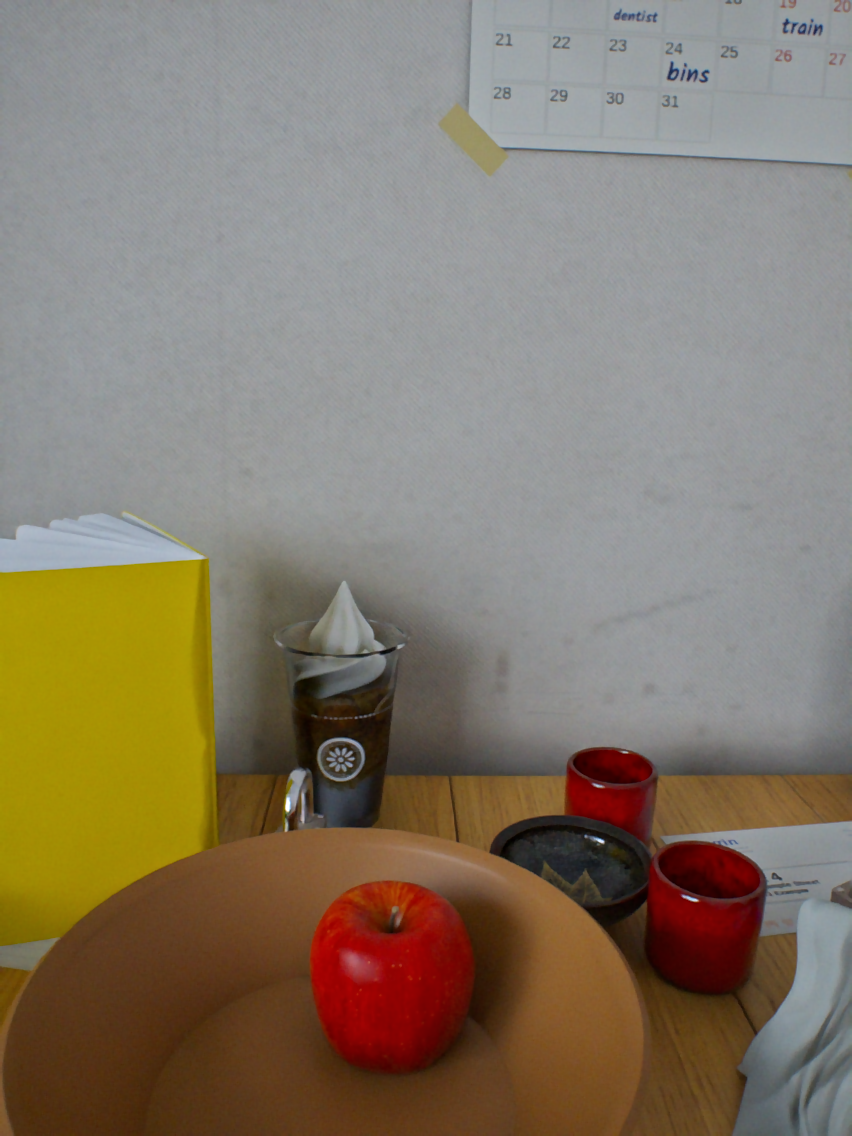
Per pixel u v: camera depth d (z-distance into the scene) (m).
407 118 0.589
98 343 0.614
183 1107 0.357
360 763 0.575
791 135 0.598
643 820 0.554
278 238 0.603
